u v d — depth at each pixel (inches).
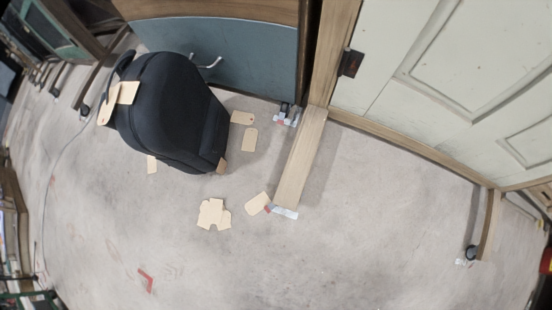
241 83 24.37
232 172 29.10
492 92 9.26
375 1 8.66
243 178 28.87
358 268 25.59
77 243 26.58
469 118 13.85
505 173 16.17
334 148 29.41
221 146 26.31
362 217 27.18
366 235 26.59
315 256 26.27
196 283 25.62
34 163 31.88
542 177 10.19
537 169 10.30
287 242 26.82
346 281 25.24
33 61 43.49
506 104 8.82
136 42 37.15
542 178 10.27
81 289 23.96
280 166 29.08
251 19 13.50
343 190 28.09
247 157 29.50
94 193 28.98
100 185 29.29
